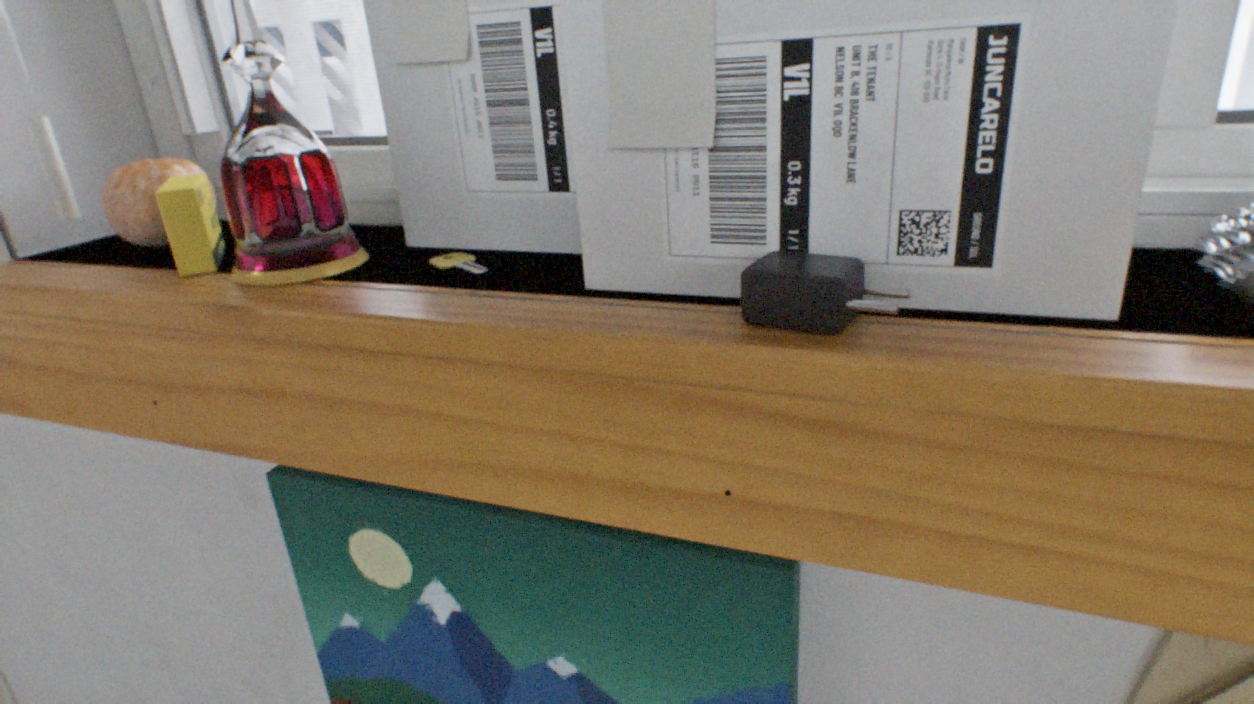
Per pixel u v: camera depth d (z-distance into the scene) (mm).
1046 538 289
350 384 400
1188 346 260
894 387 268
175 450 515
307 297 384
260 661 576
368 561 448
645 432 340
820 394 280
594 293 359
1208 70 368
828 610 363
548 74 398
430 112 433
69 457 569
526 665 429
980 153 281
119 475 553
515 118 414
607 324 318
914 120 285
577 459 361
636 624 385
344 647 490
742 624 359
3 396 533
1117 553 281
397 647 469
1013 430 278
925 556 311
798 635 371
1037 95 268
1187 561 272
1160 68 253
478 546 408
